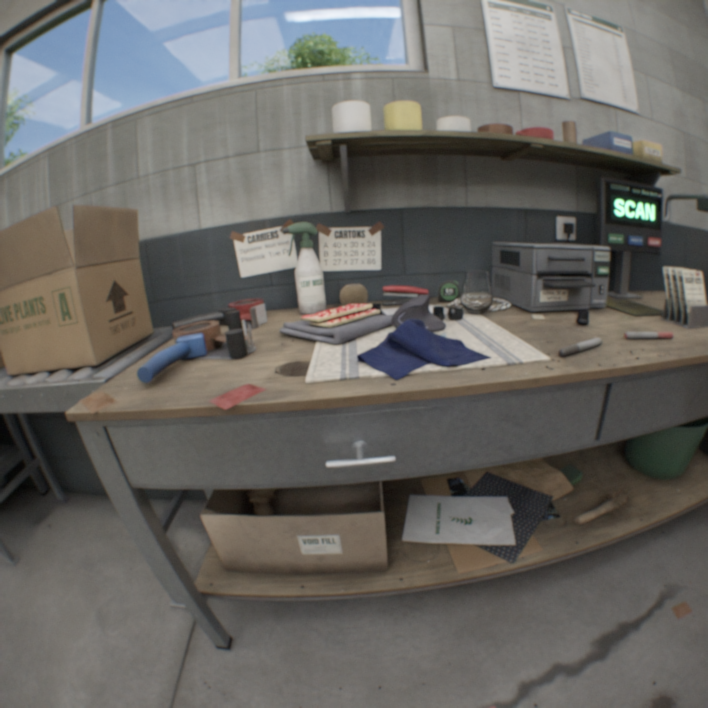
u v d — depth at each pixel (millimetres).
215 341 728
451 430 526
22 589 734
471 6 813
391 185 1034
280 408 472
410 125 834
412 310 733
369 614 881
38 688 418
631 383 529
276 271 1100
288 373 566
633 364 497
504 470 1133
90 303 671
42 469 1197
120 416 459
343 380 525
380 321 760
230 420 484
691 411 573
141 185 953
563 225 1089
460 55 887
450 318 806
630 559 897
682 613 630
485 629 791
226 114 908
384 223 1074
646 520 794
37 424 1213
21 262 569
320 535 740
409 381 506
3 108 768
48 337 653
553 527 859
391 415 509
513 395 505
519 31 842
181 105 876
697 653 485
